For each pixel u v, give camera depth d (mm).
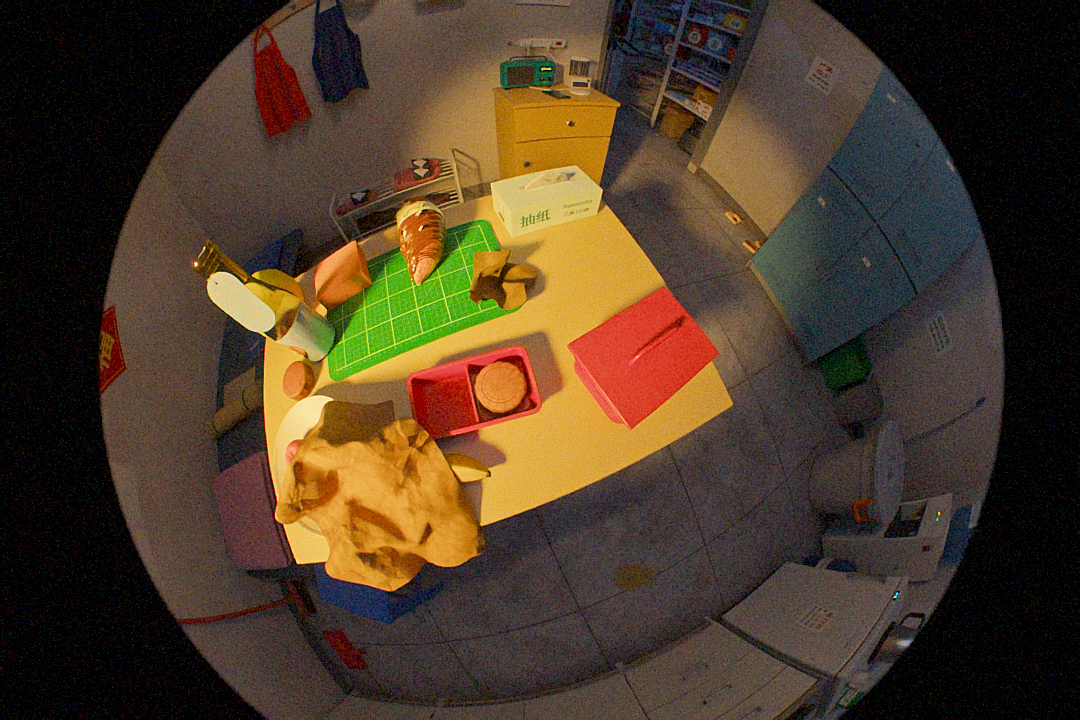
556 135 974
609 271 479
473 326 425
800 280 1119
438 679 641
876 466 567
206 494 440
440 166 1152
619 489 1027
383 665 620
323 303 392
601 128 984
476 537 326
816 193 772
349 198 1072
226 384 711
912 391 646
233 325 814
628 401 335
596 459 372
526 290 454
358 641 654
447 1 316
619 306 455
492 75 816
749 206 1571
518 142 981
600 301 456
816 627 341
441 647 725
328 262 404
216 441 625
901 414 743
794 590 626
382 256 464
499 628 794
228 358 755
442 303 434
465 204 524
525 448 371
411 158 1107
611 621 826
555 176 444
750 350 1283
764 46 473
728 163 1527
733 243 1569
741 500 1020
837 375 1142
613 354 355
